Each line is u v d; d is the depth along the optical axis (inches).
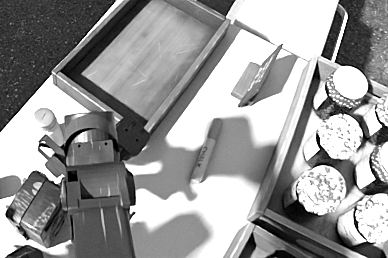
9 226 26.04
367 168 24.16
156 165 28.43
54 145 22.60
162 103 31.40
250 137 29.26
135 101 31.66
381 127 25.88
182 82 30.62
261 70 31.05
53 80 32.71
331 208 21.79
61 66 32.13
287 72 32.72
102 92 32.34
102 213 14.11
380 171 22.90
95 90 32.49
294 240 23.28
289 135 26.63
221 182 27.21
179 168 28.16
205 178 27.51
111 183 15.22
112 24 35.89
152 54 34.45
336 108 27.47
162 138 29.78
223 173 27.63
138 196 27.03
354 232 21.50
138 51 34.73
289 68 32.96
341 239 22.94
